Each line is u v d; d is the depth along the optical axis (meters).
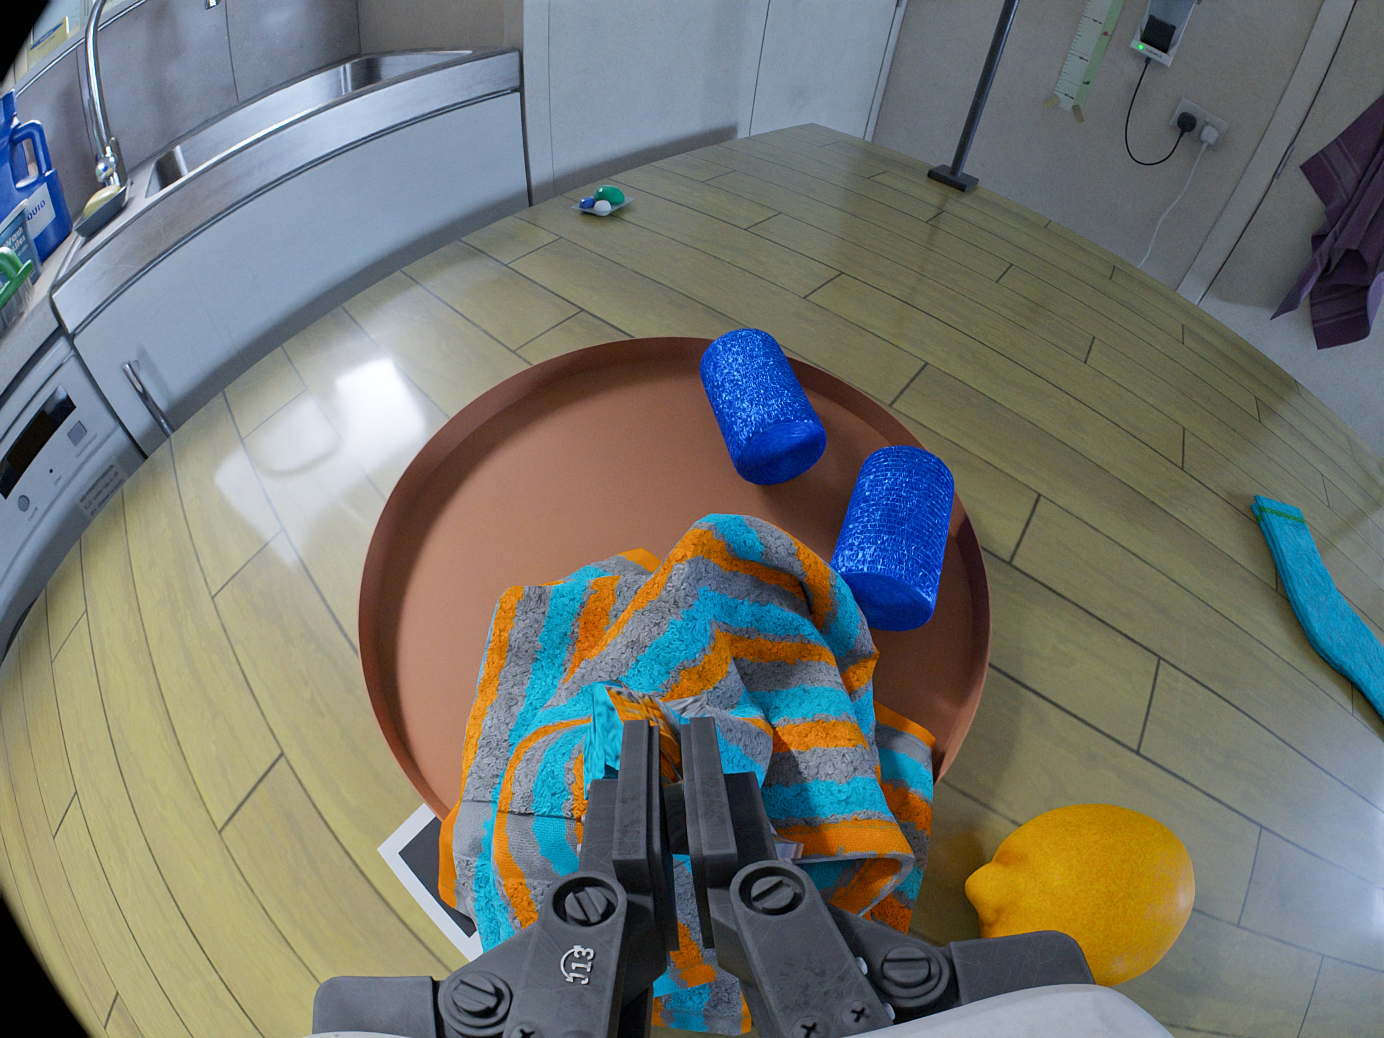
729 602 0.208
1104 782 0.212
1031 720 0.228
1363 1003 0.103
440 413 0.275
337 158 0.323
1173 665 0.258
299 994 0.081
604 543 0.246
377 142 0.352
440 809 0.150
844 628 0.213
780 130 0.701
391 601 0.203
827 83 0.942
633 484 0.270
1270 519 0.341
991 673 0.241
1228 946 0.155
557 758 0.121
